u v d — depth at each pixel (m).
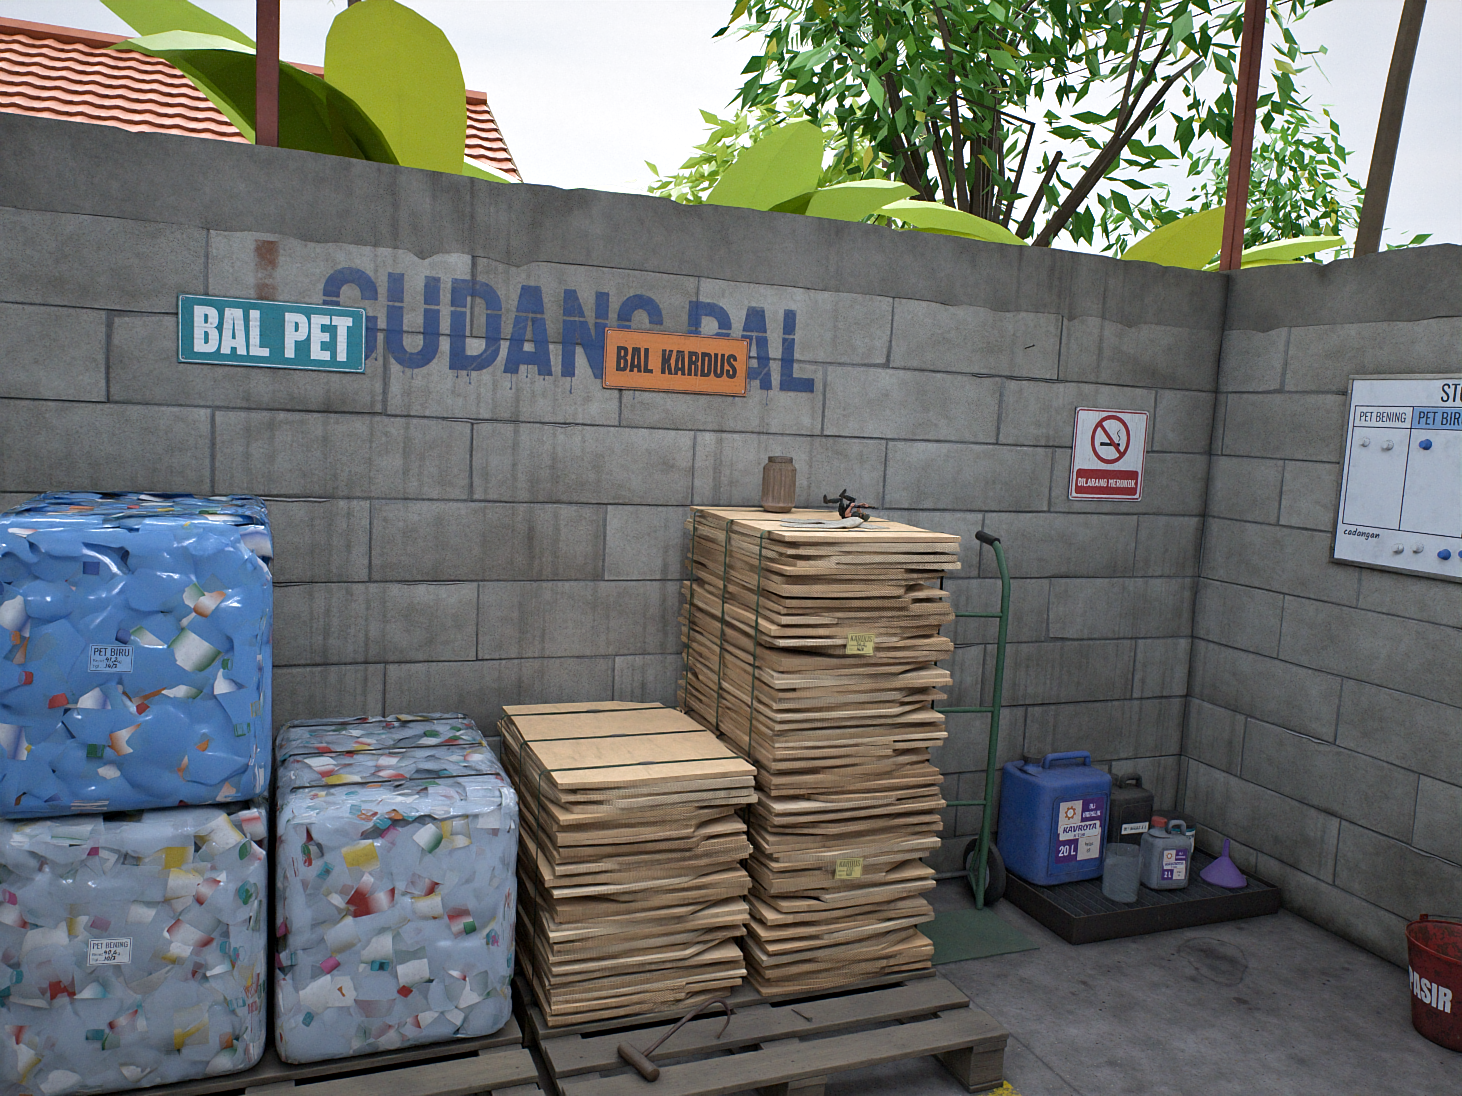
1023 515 3.632
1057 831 3.472
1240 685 3.773
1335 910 3.434
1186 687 3.982
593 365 3.043
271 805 2.873
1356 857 3.369
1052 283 3.564
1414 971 2.871
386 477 2.880
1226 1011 2.942
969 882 3.562
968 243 3.434
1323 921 3.472
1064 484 3.678
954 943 3.231
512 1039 2.413
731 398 3.208
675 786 2.493
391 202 2.802
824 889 2.661
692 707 3.053
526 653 3.074
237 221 2.682
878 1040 2.475
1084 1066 2.651
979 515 3.568
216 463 2.728
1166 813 3.873
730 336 3.184
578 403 3.043
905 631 2.669
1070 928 3.279
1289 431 3.600
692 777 2.508
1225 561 3.836
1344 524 3.398
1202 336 3.818
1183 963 3.198
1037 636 3.713
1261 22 3.813
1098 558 3.767
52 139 2.524
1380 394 3.291
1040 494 3.646
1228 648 3.823
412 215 2.826
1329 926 3.453
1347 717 3.400
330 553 2.852
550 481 3.040
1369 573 3.336
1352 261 3.394
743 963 2.624
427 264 2.855
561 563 3.080
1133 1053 2.718
